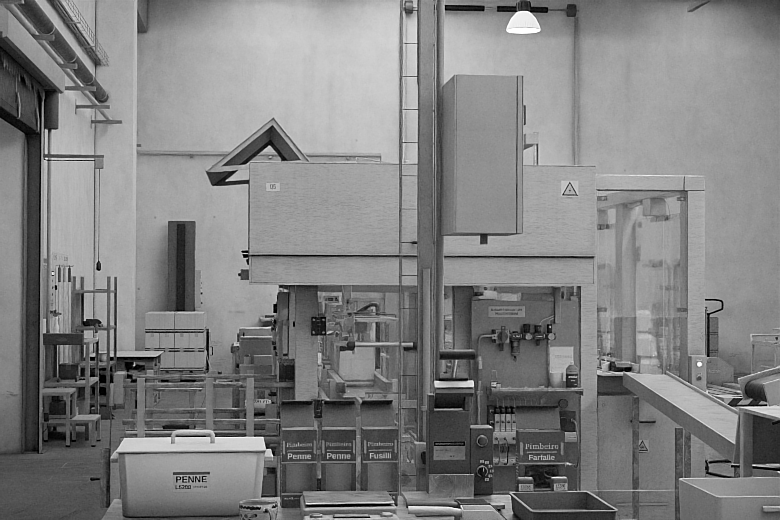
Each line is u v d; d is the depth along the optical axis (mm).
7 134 12088
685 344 7913
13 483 10286
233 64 21998
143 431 7777
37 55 10748
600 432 7833
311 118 22104
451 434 3791
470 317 7728
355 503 3371
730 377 19542
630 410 7852
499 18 22420
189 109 21921
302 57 22105
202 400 17437
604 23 22585
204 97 21946
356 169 7351
